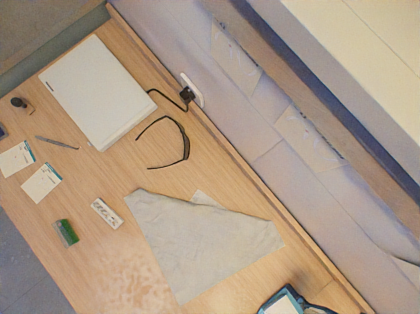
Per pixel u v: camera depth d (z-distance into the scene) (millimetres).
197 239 770
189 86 647
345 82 164
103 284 753
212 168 802
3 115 826
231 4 242
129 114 787
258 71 310
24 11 768
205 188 793
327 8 162
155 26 571
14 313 1484
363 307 689
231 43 318
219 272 757
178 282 753
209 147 812
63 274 757
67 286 752
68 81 802
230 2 242
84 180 796
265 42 238
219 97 535
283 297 719
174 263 760
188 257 763
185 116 826
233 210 784
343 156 260
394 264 376
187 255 763
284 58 233
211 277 755
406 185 216
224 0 247
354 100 168
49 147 811
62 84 801
